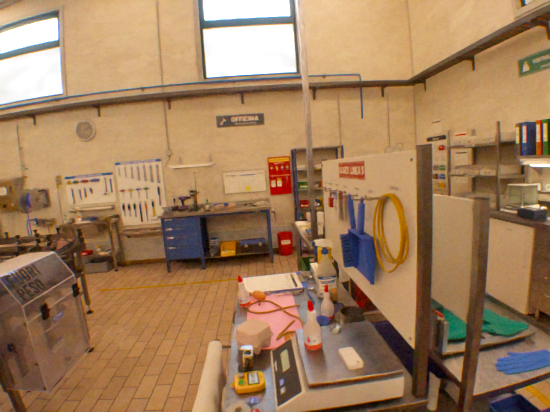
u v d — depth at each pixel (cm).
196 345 258.3
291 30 490.6
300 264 346.1
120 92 476.9
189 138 496.0
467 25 354.8
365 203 96.1
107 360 238.5
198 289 386.7
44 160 481.9
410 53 502.0
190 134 495.2
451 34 389.8
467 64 368.4
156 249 517.4
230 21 479.5
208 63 488.7
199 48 475.3
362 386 67.6
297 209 489.4
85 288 326.7
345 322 95.0
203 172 505.5
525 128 260.7
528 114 285.2
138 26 463.7
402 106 514.2
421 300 65.6
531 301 238.2
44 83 470.8
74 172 489.0
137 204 502.6
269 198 519.9
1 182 460.5
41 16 450.9
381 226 83.7
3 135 469.3
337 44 491.6
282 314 117.8
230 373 84.9
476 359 67.2
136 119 485.2
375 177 86.3
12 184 462.7
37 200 463.6
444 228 78.8
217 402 82.9
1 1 419.8
